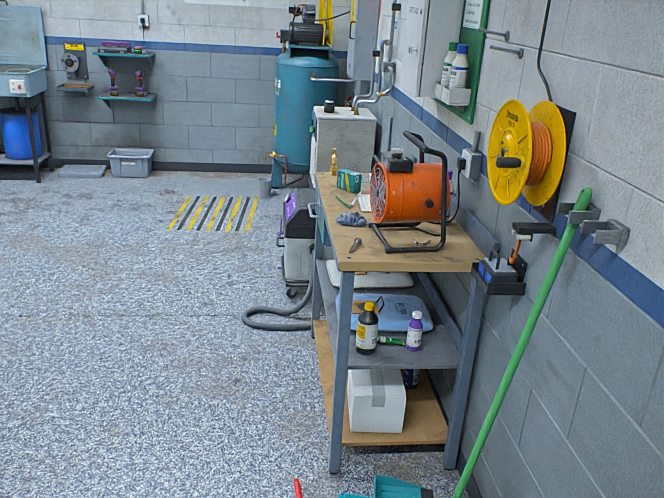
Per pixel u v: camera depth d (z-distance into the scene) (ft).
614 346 4.302
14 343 9.644
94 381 8.856
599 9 4.543
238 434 7.986
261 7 17.384
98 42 17.297
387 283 8.803
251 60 17.931
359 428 7.559
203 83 18.045
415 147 9.997
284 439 7.949
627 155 4.172
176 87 18.010
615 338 4.291
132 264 12.573
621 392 4.214
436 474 7.523
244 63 17.944
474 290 6.584
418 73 7.795
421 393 8.401
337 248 6.547
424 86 7.866
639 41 4.055
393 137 11.697
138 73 17.022
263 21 17.538
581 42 4.796
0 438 7.663
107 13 17.025
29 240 13.399
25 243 13.238
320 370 8.773
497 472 6.395
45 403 8.339
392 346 7.385
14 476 7.098
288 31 16.041
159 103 18.140
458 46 7.132
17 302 10.849
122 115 18.165
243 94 18.294
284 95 16.321
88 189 16.853
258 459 7.584
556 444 5.129
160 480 7.171
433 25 7.576
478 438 5.350
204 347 9.854
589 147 4.660
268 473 7.375
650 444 3.894
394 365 7.018
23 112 16.751
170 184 17.698
